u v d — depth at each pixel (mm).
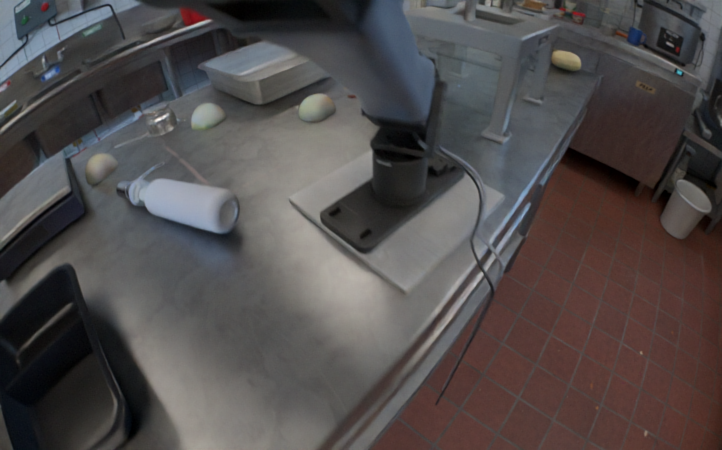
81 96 1228
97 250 346
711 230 1493
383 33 132
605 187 1869
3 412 139
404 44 172
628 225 1623
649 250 1483
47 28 1169
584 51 1499
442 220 360
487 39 408
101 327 271
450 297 303
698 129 1379
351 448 753
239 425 219
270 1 105
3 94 1070
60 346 220
